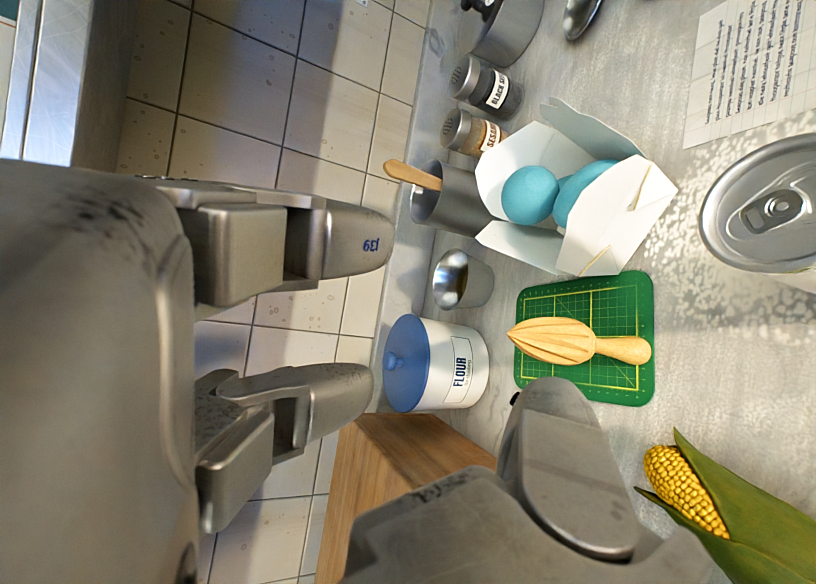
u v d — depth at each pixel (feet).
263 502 2.178
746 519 0.788
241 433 0.319
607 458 0.193
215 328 2.000
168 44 1.821
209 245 0.236
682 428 1.061
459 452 1.667
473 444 1.792
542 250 1.313
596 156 1.380
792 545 0.738
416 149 2.345
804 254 0.522
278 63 2.038
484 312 1.902
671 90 1.231
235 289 0.254
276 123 2.055
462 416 1.934
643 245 1.233
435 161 1.797
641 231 1.196
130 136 1.782
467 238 2.128
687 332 1.084
